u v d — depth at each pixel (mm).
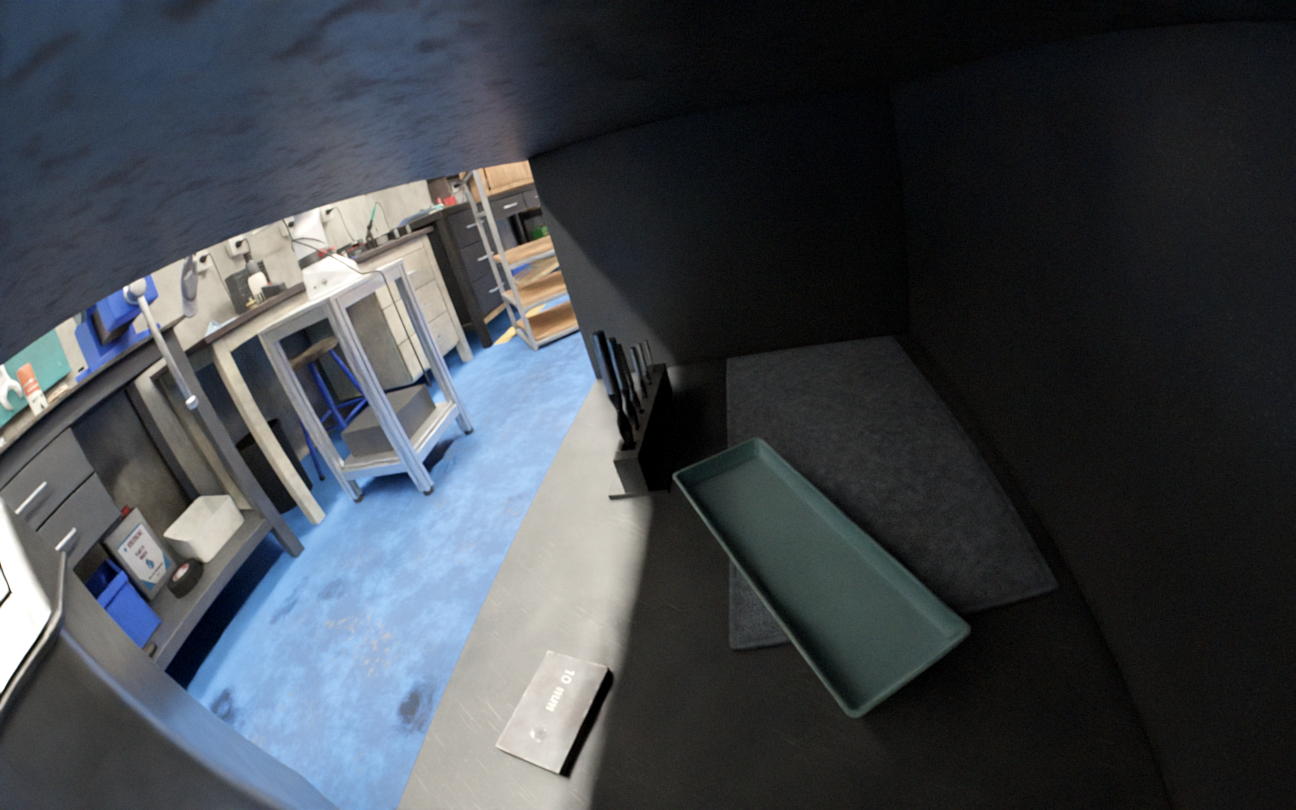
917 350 561
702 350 656
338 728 642
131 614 587
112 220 59
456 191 3292
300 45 56
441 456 1546
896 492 361
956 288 418
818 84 391
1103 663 185
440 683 743
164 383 1082
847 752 203
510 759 229
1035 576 253
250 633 877
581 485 472
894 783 179
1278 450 83
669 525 396
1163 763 114
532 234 4719
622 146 521
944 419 425
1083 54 145
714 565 347
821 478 398
